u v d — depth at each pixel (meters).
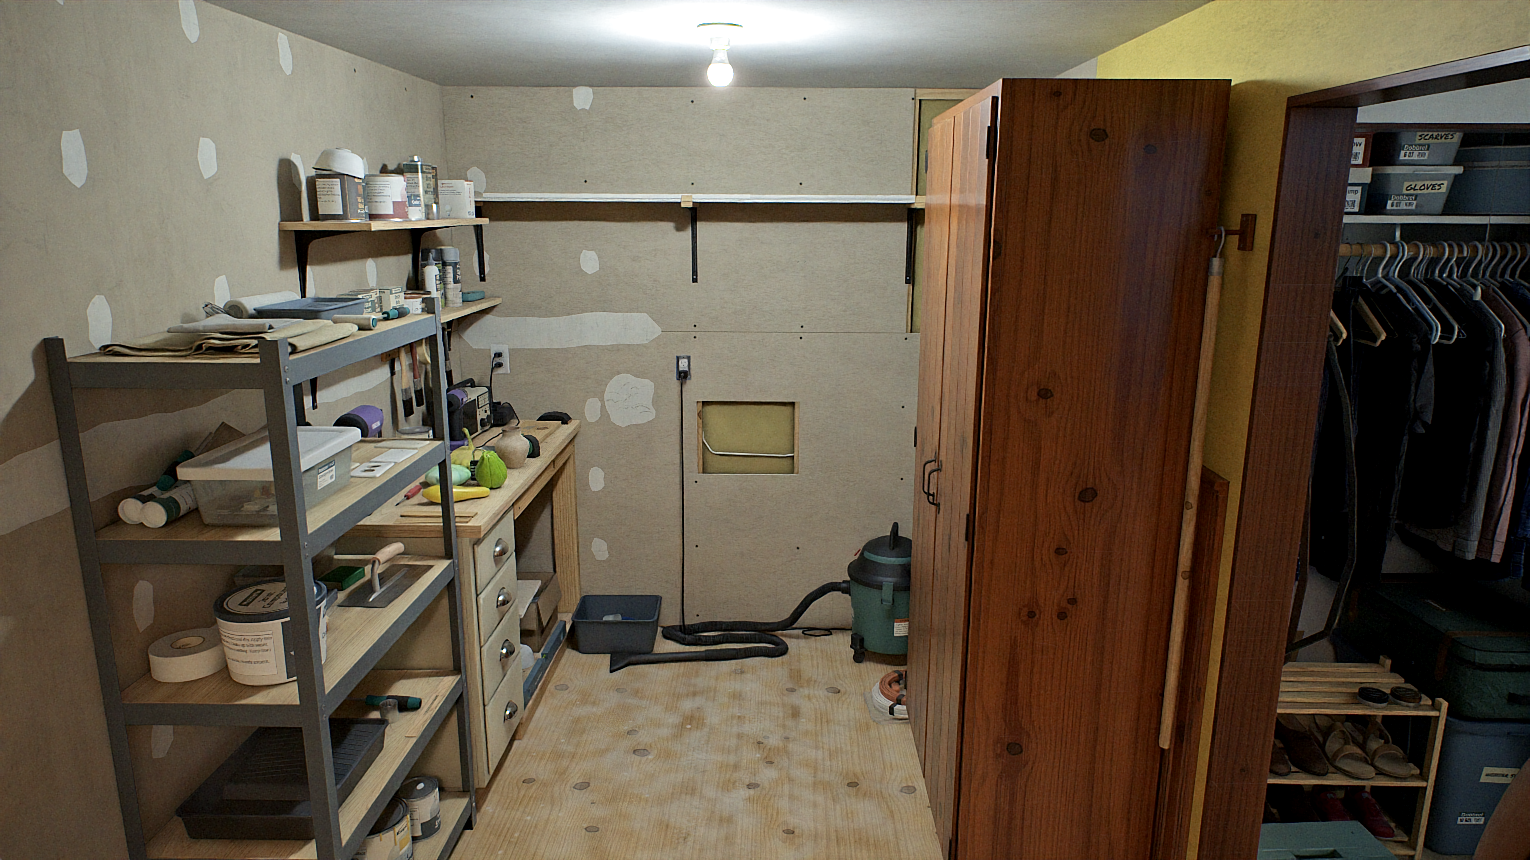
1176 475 2.080
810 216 3.668
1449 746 2.562
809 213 3.665
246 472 1.763
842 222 3.671
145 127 1.923
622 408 3.843
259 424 2.350
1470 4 1.285
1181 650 2.159
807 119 3.589
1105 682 2.191
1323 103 1.677
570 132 3.610
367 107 2.947
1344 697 2.524
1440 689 2.570
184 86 2.047
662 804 2.854
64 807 1.719
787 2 2.092
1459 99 2.014
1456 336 2.450
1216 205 1.952
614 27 2.396
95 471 1.788
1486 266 2.873
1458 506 2.505
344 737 2.230
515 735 3.188
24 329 1.620
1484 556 2.505
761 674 3.651
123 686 1.871
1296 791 2.665
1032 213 1.960
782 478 3.901
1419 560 3.082
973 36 2.496
